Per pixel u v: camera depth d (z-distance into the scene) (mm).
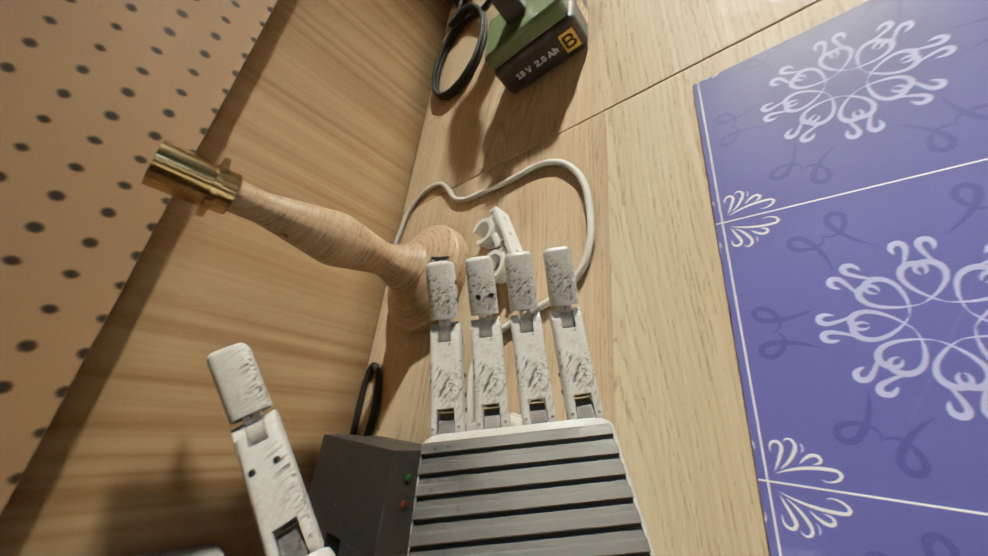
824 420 150
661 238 229
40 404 223
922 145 160
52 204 242
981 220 140
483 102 454
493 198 366
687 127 245
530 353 159
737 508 160
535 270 292
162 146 224
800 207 182
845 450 143
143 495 267
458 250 352
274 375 346
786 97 206
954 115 156
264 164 375
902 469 132
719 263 201
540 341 162
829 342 157
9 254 225
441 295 169
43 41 253
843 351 153
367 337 428
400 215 499
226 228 338
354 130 467
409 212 476
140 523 263
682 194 230
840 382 150
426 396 327
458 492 117
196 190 237
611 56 323
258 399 136
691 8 280
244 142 364
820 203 177
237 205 256
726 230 202
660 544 174
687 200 226
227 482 305
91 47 271
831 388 152
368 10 524
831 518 139
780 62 216
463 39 575
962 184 147
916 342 140
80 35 268
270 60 400
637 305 224
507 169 368
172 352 293
